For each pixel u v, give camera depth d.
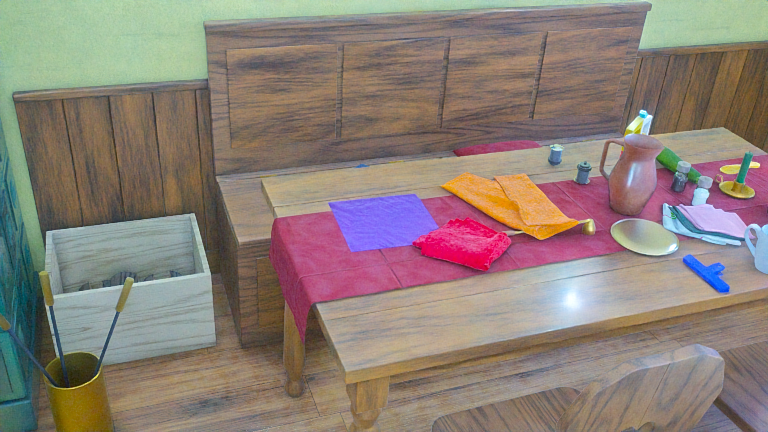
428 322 1.603
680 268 1.837
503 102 2.942
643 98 3.248
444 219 1.959
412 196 2.057
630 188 1.970
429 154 2.937
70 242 2.645
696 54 3.223
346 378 1.471
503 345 1.577
